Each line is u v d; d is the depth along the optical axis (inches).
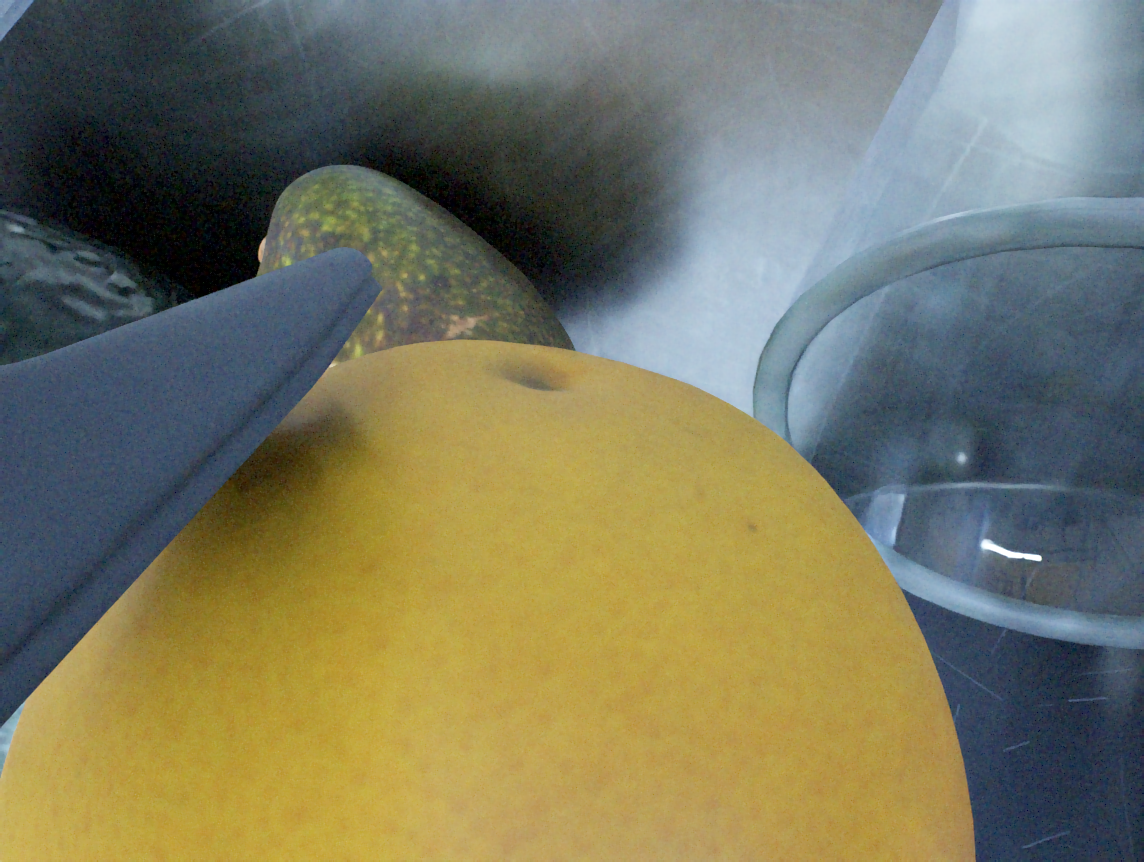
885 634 2.32
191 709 1.99
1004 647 7.96
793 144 7.54
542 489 2.09
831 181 7.66
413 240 8.33
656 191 8.36
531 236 9.30
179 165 10.40
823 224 8.00
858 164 7.47
